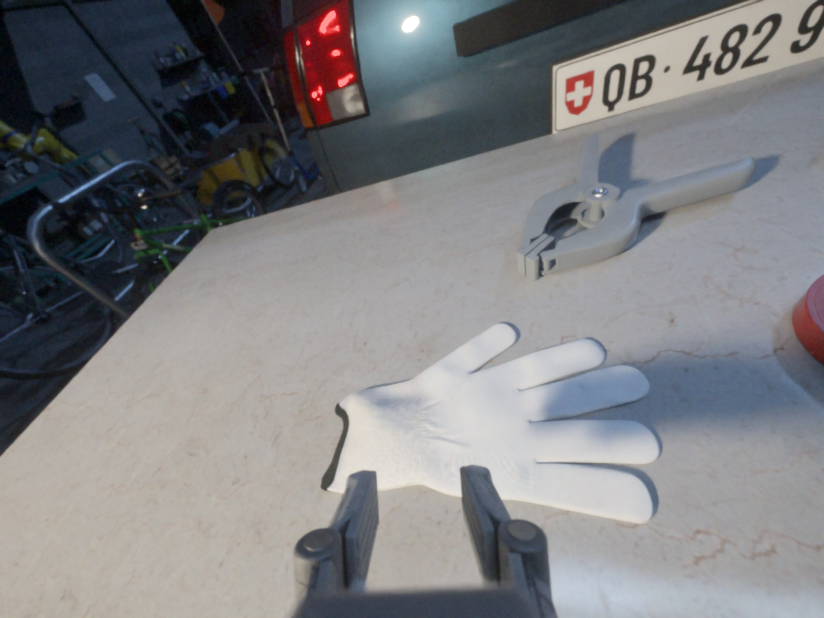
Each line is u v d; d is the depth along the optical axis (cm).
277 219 62.9
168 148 512.9
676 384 20.7
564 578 16.3
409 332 31.2
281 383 32.0
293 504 23.3
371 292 37.5
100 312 253.7
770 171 30.8
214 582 21.4
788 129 34.0
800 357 19.6
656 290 25.9
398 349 30.2
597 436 19.7
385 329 32.6
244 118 680.4
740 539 15.4
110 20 466.3
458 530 19.1
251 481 25.6
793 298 22.1
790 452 16.9
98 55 446.2
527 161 47.1
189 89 552.6
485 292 31.7
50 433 38.4
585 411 21.0
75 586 24.3
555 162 44.4
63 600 23.8
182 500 26.4
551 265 30.4
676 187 28.9
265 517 23.3
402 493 21.5
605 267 29.1
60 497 30.9
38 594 24.8
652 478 17.9
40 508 30.8
